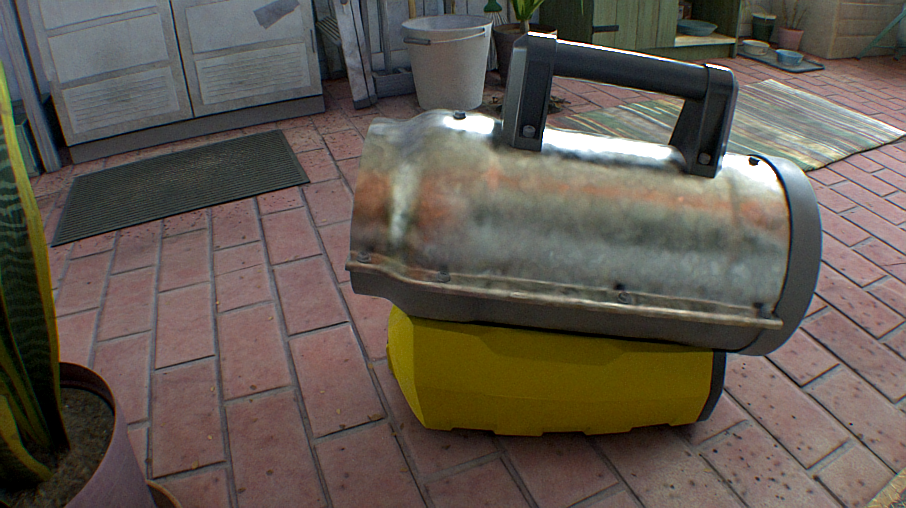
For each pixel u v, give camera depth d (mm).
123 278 998
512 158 531
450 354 597
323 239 1098
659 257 521
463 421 656
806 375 731
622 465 635
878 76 2225
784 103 1778
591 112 1663
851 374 723
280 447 672
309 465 649
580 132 585
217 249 1078
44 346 392
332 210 1199
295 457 659
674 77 514
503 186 519
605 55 513
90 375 488
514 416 629
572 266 524
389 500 607
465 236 513
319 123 1677
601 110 1678
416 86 1721
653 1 2010
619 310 515
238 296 945
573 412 618
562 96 1830
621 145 564
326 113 1756
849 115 1685
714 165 537
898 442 607
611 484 612
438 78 1636
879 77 2210
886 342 770
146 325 878
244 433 690
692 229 520
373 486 624
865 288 897
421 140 532
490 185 516
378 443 678
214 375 780
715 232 520
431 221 511
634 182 529
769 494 576
